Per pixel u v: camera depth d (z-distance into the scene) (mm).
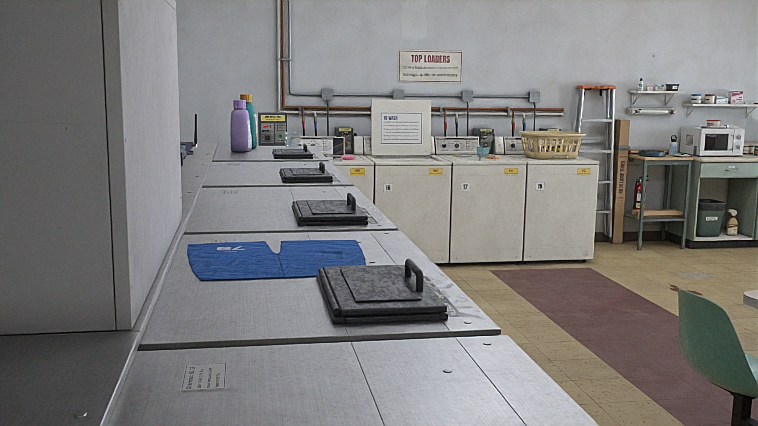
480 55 7329
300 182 2363
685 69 7706
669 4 7563
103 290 907
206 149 3258
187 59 6884
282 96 7041
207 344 931
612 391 4048
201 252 1392
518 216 6731
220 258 1348
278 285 1186
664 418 3731
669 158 7360
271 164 2853
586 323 5187
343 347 915
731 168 7435
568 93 7541
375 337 966
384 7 7101
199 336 947
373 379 819
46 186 877
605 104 7625
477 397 776
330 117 7186
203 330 970
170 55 1447
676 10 7586
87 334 906
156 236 1181
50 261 891
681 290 2973
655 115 7734
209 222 1693
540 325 5130
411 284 1129
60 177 878
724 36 7717
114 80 870
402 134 6993
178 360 866
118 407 741
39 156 870
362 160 6554
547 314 5376
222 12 6867
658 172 7844
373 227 1662
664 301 5738
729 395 4018
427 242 6630
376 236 1567
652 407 3855
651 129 7752
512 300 5708
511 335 4920
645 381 4191
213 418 720
